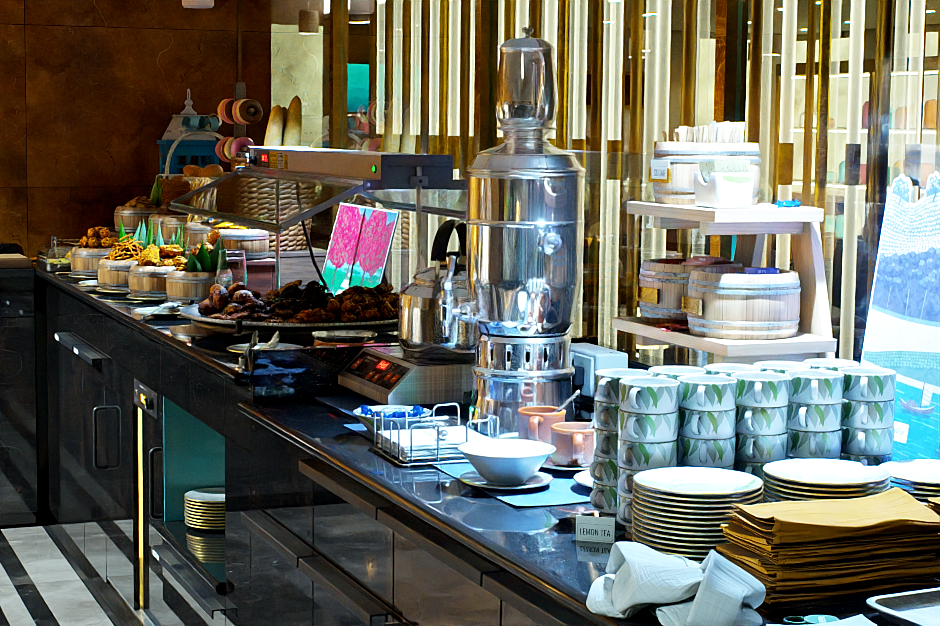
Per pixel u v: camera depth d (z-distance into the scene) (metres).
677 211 2.999
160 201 6.174
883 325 2.937
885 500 2.317
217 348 4.090
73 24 6.624
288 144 5.639
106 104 6.701
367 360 3.711
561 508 2.705
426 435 3.127
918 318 2.854
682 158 3.038
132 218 6.082
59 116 6.639
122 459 5.055
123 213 6.094
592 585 2.151
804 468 2.517
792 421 2.629
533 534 2.531
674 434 2.525
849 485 2.383
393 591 2.933
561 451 2.967
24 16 6.552
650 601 2.047
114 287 5.259
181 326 4.518
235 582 3.898
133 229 6.089
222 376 3.797
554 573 2.313
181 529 4.491
